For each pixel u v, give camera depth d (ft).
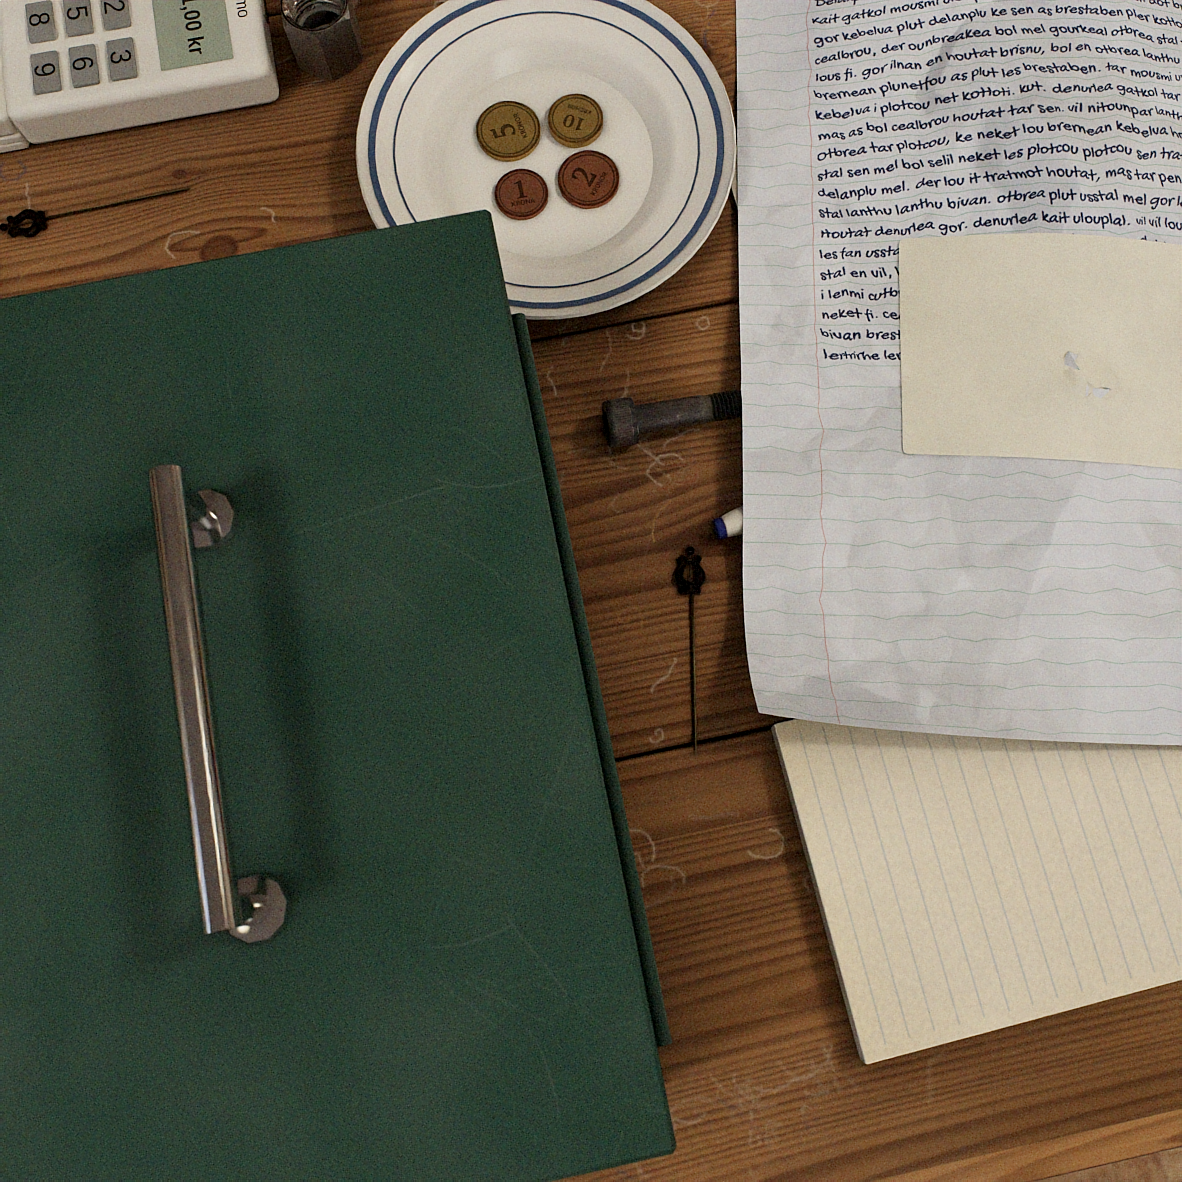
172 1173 0.916
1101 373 1.343
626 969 0.953
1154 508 1.329
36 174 1.439
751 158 1.439
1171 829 1.241
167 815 0.978
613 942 0.958
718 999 1.227
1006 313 1.360
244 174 1.441
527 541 1.034
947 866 1.231
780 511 1.316
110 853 0.971
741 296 1.393
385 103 1.410
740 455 1.363
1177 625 1.286
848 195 1.418
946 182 1.394
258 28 1.416
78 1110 0.926
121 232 1.422
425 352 1.074
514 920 0.961
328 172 1.442
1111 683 1.270
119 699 1.000
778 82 1.464
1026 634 1.287
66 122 1.413
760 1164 1.191
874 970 1.207
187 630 0.908
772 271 1.402
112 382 1.065
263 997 0.946
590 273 1.368
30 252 1.415
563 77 1.458
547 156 1.433
